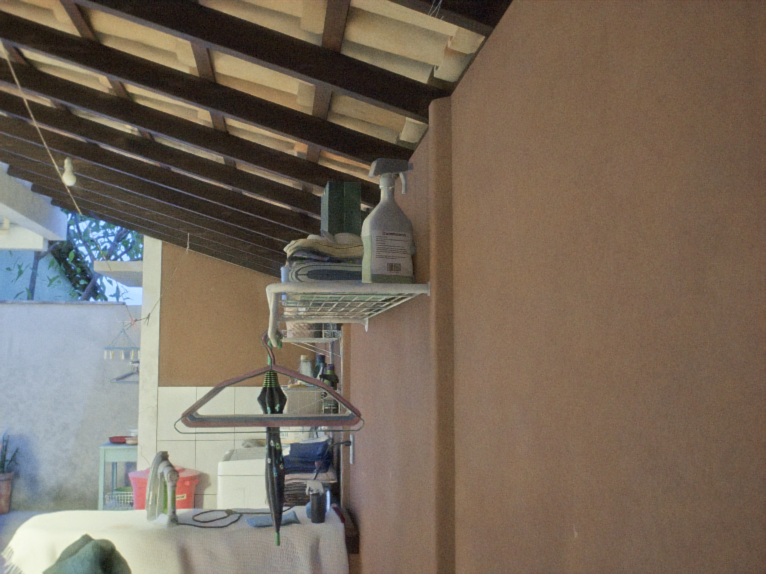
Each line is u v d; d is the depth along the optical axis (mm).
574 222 795
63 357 7605
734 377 508
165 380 6286
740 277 503
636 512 645
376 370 2396
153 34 2180
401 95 1836
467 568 1218
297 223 3878
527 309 943
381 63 1901
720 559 519
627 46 674
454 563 1302
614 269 697
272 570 2743
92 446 7560
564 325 819
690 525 559
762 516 475
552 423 850
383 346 2243
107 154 3774
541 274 894
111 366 7665
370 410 2538
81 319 7668
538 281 904
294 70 1803
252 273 6479
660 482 606
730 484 510
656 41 621
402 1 1329
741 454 499
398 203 1993
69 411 7562
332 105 2255
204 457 6261
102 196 5286
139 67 2273
